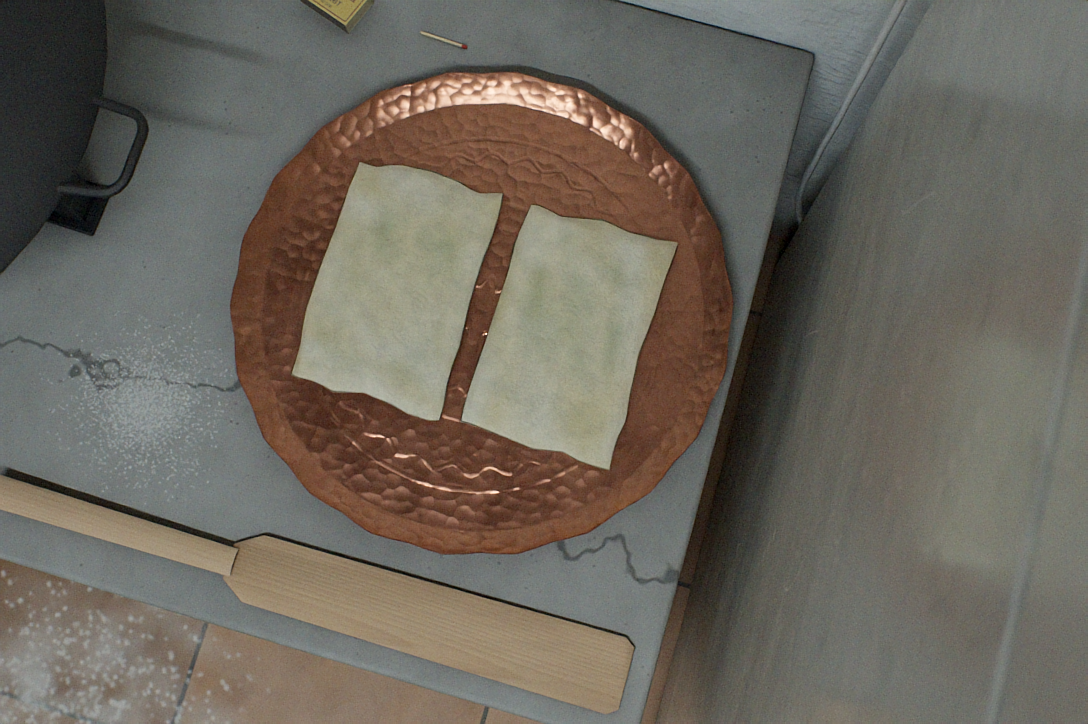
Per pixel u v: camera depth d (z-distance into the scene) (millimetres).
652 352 1052
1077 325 423
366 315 1047
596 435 1027
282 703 1442
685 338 1054
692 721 1096
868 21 1046
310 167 1078
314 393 1045
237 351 1034
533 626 1004
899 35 1053
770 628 840
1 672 1449
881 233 839
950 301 599
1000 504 444
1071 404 402
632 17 1118
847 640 615
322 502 1029
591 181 1083
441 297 1050
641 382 1046
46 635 1458
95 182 1087
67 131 922
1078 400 397
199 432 1041
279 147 1093
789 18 1077
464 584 1015
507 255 1069
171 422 1043
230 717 1439
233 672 1449
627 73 1107
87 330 1059
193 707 1441
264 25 1117
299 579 1011
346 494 1023
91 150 1093
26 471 1034
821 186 1383
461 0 1122
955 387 548
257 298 1059
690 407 1036
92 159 1091
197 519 1026
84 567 1018
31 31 922
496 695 997
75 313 1062
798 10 1061
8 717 1438
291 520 1026
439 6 1120
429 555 1020
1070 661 347
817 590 722
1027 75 570
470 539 1013
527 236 1063
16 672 1448
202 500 1029
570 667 998
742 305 1063
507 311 1049
